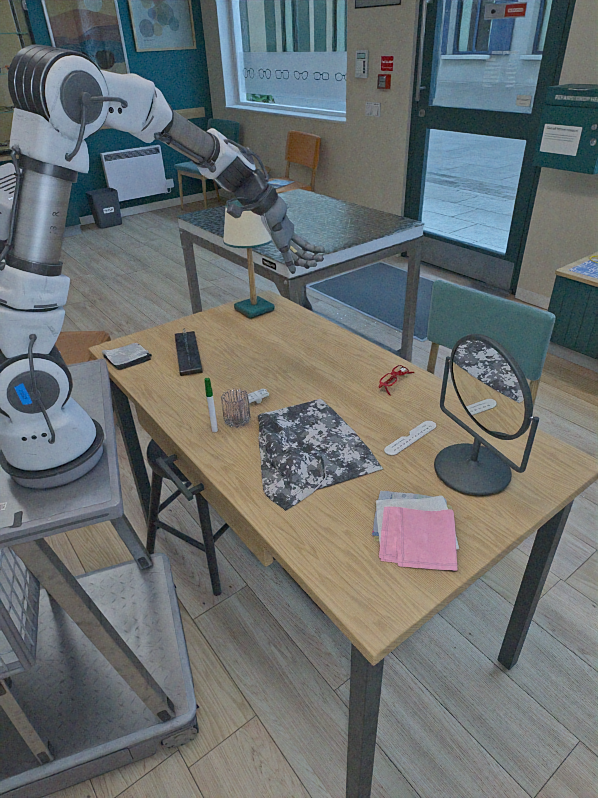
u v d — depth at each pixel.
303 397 1.319
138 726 1.262
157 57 5.084
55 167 0.740
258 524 0.981
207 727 1.399
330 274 2.123
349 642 1.580
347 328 3.009
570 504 1.150
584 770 1.289
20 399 0.826
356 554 0.917
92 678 1.362
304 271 2.032
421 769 1.303
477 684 1.466
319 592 0.857
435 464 1.082
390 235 2.238
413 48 3.484
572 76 2.794
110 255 4.527
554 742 1.341
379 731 1.377
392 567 0.892
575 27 2.703
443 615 1.643
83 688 1.341
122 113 0.786
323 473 1.079
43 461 0.886
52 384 0.844
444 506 0.971
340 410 1.268
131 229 5.133
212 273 4.098
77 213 4.920
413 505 0.981
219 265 4.237
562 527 1.190
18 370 0.811
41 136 0.709
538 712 1.401
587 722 1.377
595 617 1.619
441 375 2.779
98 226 5.199
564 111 2.669
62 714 1.291
